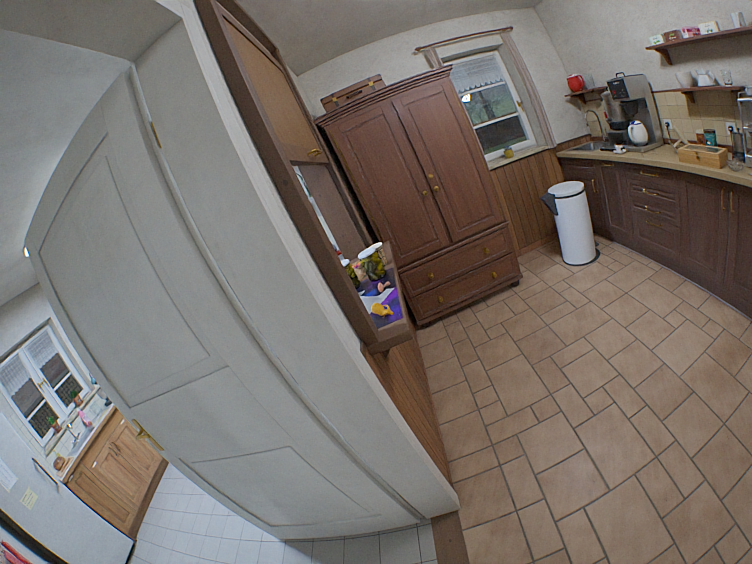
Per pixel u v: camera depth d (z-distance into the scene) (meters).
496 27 2.001
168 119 0.457
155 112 0.443
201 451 0.842
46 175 0.749
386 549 1.021
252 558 1.089
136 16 0.244
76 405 1.712
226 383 0.709
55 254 0.518
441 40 2.081
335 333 0.679
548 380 1.516
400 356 1.404
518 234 2.857
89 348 0.668
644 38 0.985
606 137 2.084
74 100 0.565
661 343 1.194
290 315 0.656
